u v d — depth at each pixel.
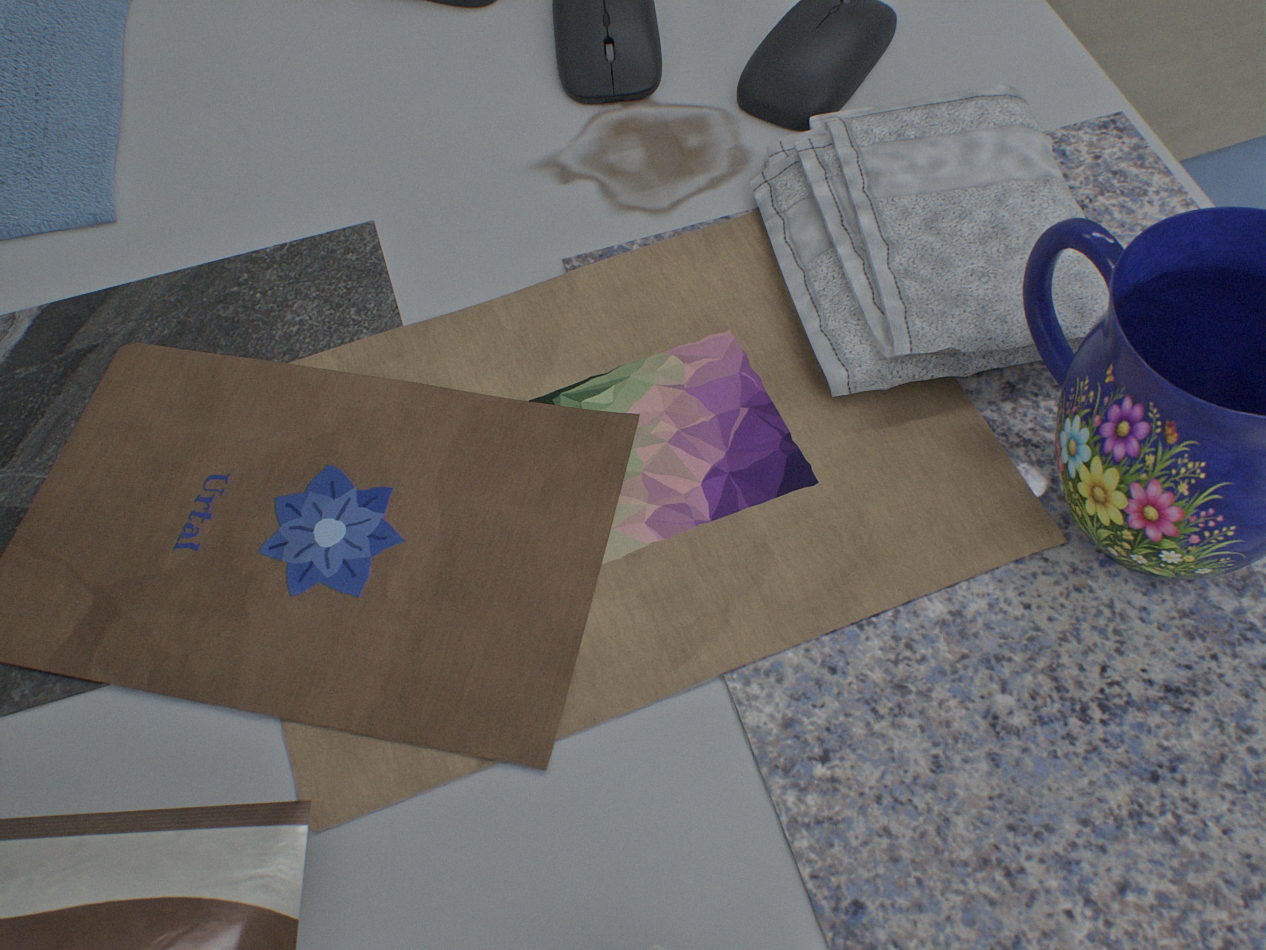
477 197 0.641
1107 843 0.444
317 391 0.569
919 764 0.463
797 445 0.543
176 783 0.474
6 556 0.529
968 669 0.483
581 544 0.521
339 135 0.671
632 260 0.607
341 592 0.512
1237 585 0.498
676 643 0.494
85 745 0.485
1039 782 0.457
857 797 0.457
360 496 0.538
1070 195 0.586
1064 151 0.637
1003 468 0.532
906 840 0.448
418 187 0.647
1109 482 0.448
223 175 0.658
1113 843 0.444
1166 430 0.420
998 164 0.591
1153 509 0.440
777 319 0.583
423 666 0.494
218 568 0.522
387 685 0.490
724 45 0.698
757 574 0.509
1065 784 0.457
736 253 0.607
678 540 0.519
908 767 0.463
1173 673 0.478
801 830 0.452
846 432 0.546
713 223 0.620
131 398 0.574
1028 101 0.662
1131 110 0.654
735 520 0.523
